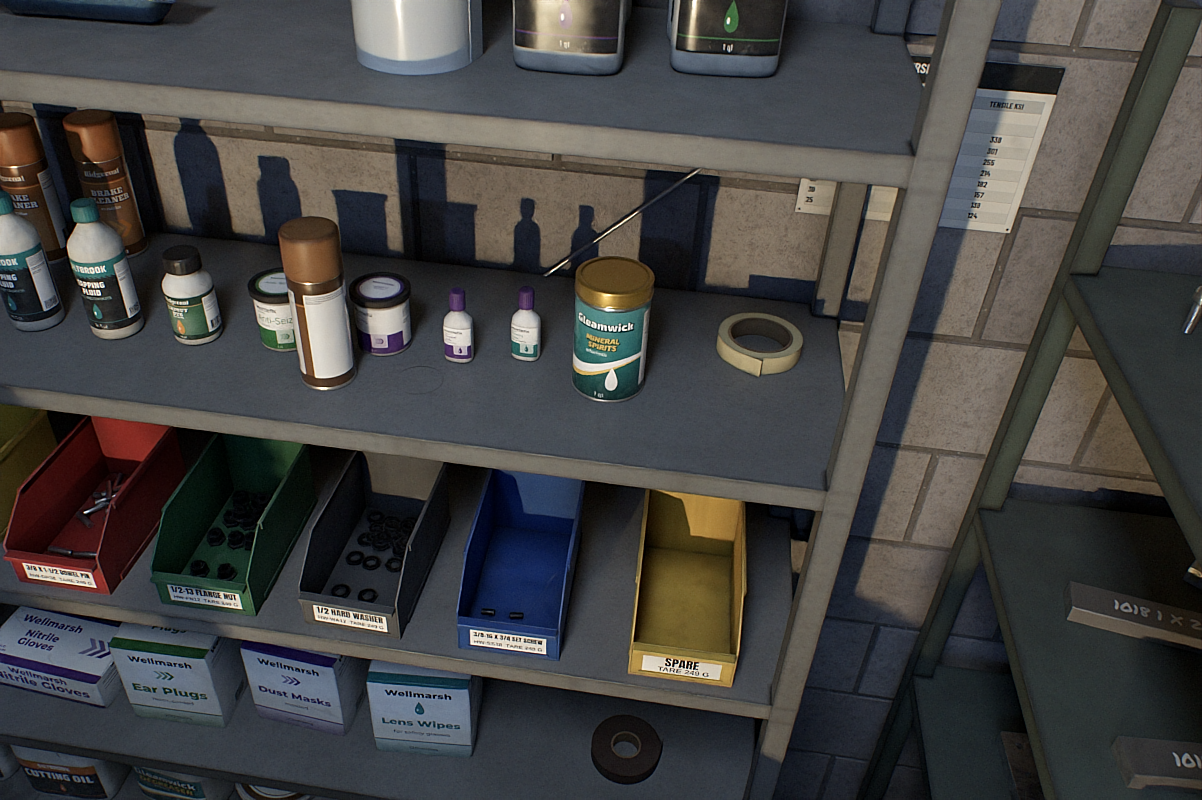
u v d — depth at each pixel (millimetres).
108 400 1111
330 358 1115
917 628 1716
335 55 956
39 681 1636
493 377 1175
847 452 995
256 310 1179
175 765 1573
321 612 1313
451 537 1480
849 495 1028
